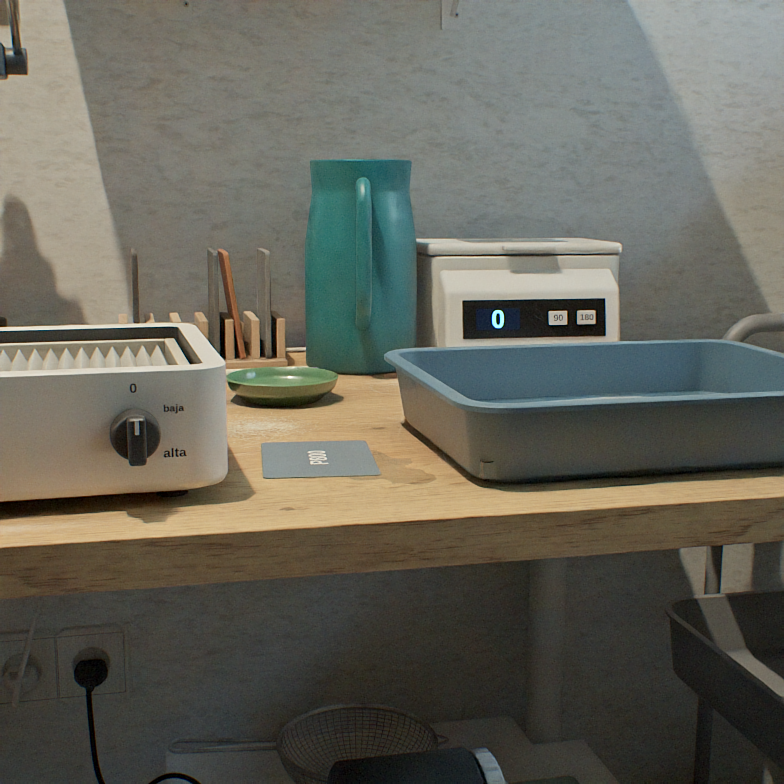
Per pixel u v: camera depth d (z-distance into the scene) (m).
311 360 1.040
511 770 1.198
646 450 0.659
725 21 1.260
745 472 0.680
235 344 1.086
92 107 1.124
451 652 1.319
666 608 1.247
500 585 1.318
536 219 1.250
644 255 1.287
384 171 0.995
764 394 0.661
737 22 1.264
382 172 0.995
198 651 1.248
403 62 1.186
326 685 1.290
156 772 1.261
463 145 1.217
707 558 1.299
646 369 0.861
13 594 0.542
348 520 0.579
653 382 0.863
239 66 1.149
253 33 1.147
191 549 0.558
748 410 0.667
